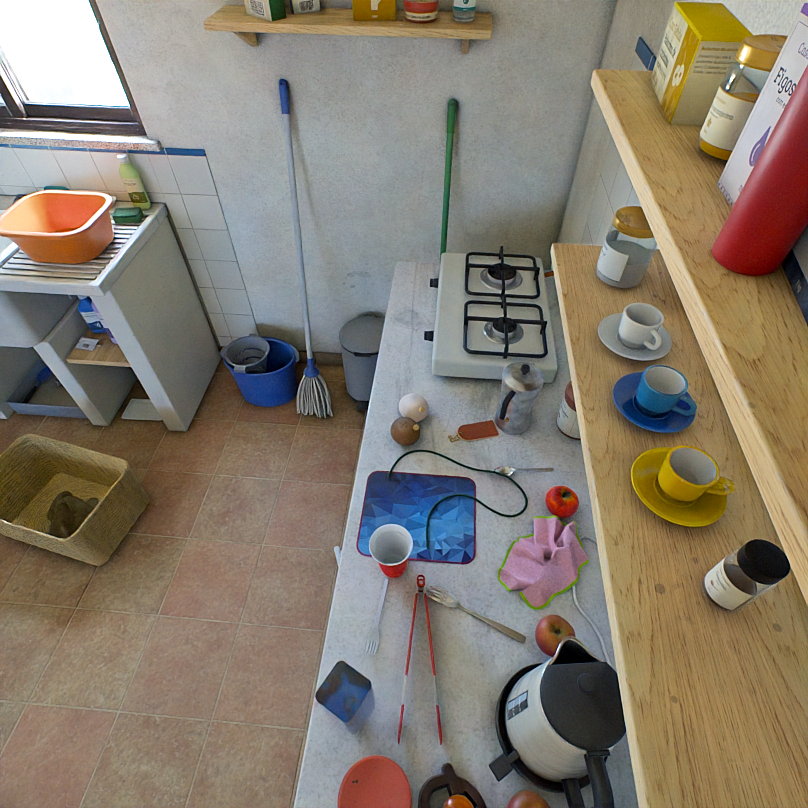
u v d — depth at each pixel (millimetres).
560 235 1960
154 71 1672
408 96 1663
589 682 657
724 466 662
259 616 1824
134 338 1919
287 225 2065
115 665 1717
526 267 1474
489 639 921
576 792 722
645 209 529
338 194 1945
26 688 1673
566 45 1520
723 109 531
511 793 776
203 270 2267
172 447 2307
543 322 1316
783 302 402
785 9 674
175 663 1722
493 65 1575
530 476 1148
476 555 1026
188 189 1976
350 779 665
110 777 1520
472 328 1361
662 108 669
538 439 1216
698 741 465
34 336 1941
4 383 2376
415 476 1145
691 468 626
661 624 532
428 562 1016
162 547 1993
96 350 2107
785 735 469
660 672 502
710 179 539
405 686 852
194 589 1886
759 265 414
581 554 1013
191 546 1997
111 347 2119
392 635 925
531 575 993
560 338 1450
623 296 894
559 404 1288
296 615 1827
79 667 1713
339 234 2077
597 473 654
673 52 654
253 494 2151
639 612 540
